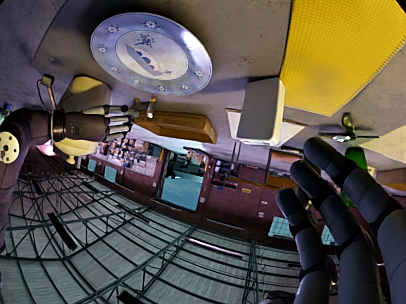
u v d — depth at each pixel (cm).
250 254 760.8
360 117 16.8
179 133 73.0
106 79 29.4
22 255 224.9
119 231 797.9
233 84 24.9
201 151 724.8
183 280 563.7
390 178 26.8
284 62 15.0
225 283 559.3
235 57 17.6
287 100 23.6
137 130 551.9
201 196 1045.9
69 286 298.7
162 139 664.4
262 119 19.3
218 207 1007.0
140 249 715.7
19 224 360.2
